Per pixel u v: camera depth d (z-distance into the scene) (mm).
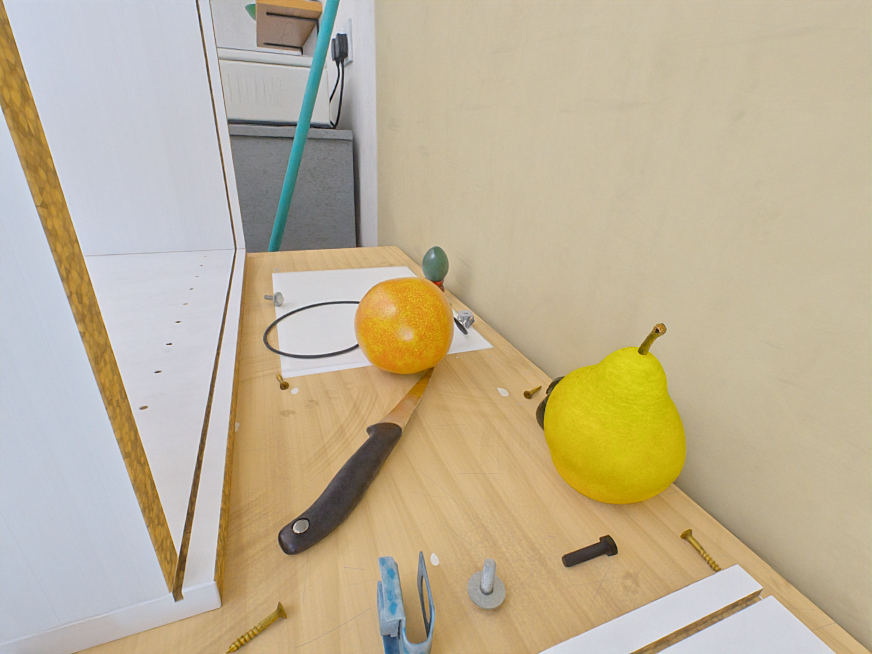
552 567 211
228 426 273
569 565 209
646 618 173
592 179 325
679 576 210
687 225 256
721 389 247
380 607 168
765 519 232
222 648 172
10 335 117
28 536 142
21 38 490
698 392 261
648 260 285
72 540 149
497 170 455
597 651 161
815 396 203
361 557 212
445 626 184
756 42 210
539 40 365
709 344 251
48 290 116
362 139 1030
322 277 610
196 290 493
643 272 290
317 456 276
